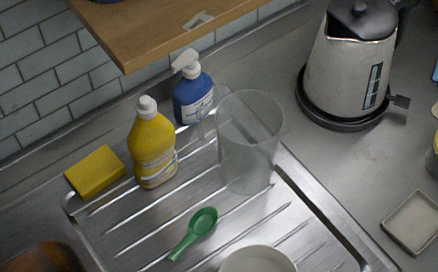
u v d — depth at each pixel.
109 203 0.952
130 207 0.950
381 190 0.966
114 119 1.017
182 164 0.998
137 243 0.912
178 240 0.917
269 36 1.138
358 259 0.897
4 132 0.880
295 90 1.069
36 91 0.863
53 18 0.781
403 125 1.042
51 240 0.910
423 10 1.217
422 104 1.070
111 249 0.907
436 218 0.932
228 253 0.905
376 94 0.980
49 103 0.900
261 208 0.951
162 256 0.899
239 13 0.631
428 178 0.979
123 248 0.907
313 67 0.984
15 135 0.902
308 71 1.011
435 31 1.181
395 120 1.049
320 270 0.889
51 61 0.838
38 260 0.938
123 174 0.978
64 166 0.990
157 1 0.624
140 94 1.012
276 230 0.928
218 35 1.055
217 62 1.091
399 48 1.151
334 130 1.031
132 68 0.585
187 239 0.897
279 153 1.004
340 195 0.960
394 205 0.949
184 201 0.957
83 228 0.927
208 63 1.075
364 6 0.875
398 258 0.896
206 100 1.006
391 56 0.937
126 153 1.002
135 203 0.955
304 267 0.892
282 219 0.939
